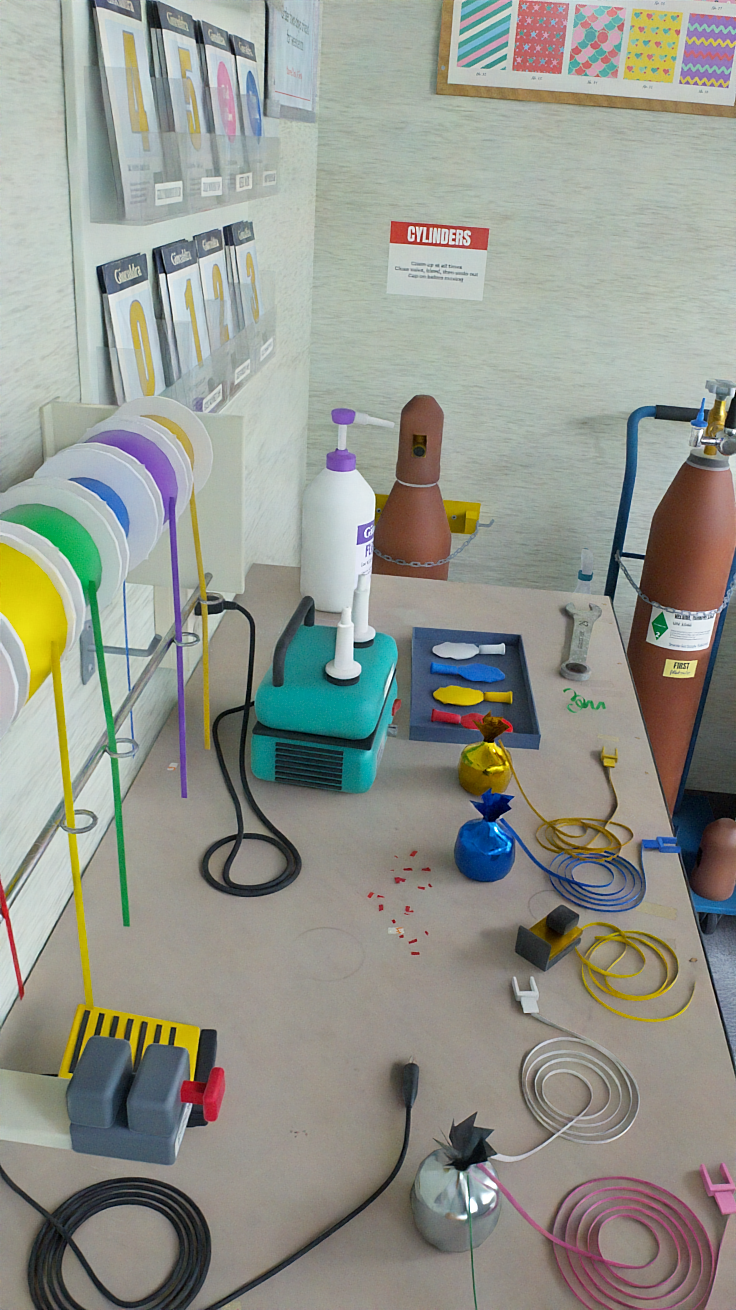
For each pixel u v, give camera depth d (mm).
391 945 996
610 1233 736
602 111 2022
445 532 2273
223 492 870
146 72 918
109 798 1137
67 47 795
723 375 2233
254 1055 865
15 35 716
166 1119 539
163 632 1255
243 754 1232
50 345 847
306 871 1088
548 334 2231
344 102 2061
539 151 2068
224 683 1443
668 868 1128
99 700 1071
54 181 816
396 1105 828
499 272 2183
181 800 1188
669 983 970
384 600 1732
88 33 818
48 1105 574
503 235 2148
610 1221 744
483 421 2332
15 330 777
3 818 848
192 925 1003
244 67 1277
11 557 527
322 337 2282
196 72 1059
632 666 2234
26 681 502
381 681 1213
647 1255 721
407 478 2215
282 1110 817
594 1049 893
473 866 1077
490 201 2121
